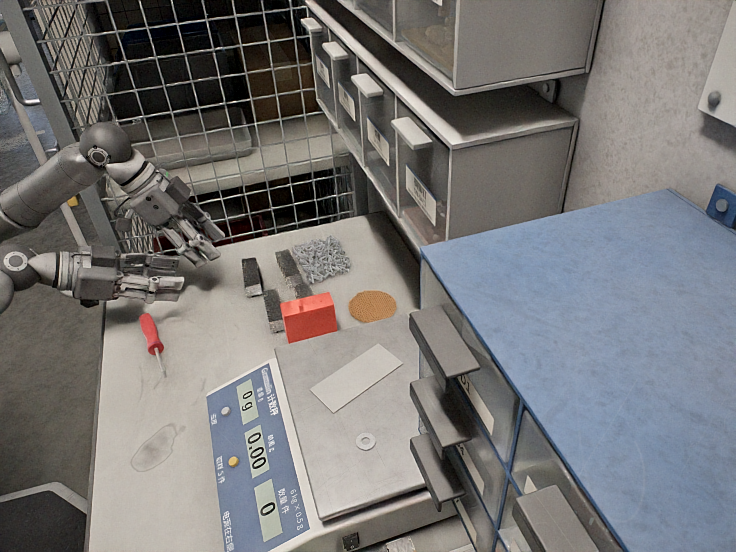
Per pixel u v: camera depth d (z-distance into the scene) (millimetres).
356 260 1111
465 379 357
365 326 816
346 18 830
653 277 351
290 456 682
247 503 660
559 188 564
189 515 711
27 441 1835
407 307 996
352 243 1157
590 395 282
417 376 738
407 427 676
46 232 2819
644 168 458
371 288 1042
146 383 887
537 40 458
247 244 1173
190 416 832
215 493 733
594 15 462
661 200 419
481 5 426
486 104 556
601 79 482
